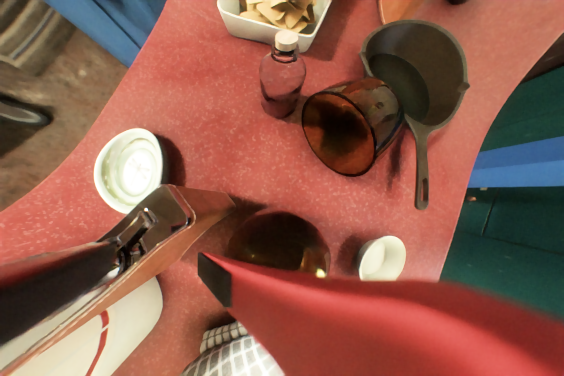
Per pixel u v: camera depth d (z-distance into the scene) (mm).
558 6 236
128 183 167
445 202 207
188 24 195
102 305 75
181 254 162
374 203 196
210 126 187
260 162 189
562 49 975
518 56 231
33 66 1019
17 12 1006
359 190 195
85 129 1026
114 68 1073
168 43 190
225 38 197
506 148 467
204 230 162
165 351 164
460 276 846
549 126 884
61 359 98
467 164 215
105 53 1077
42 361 95
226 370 111
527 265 731
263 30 171
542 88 990
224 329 152
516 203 810
